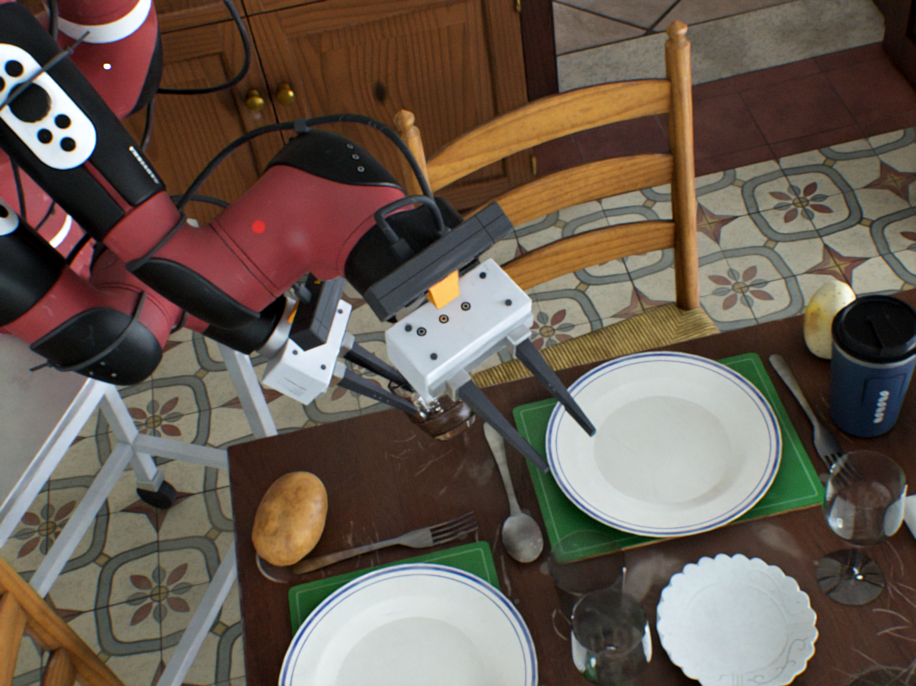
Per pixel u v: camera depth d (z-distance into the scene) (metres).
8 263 1.064
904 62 2.932
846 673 1.215
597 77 3.098
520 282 1.849
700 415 1.418
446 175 1.680
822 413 1.415
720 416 1.411
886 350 1.269
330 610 1.291
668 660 1.242
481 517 1.375
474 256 0.976
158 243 1.047
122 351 1.137
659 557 1.318
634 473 1.377
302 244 1.065
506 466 1.401
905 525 1.312
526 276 1.846
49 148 1.027
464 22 2.377
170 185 2.513
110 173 1.036
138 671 2.173
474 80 2.475
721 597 1.266
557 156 2.925
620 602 1.289
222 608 2.233
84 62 1.375
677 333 1.943
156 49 1.416
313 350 1.292
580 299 2.621
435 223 1.021
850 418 1.368
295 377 1.281
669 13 3.233
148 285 1.075
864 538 1.307
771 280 2.596
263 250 1.057
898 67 2.966
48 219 1.594
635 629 1.267
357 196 1.048
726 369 1.435
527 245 2.744
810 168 2.798
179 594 2.263
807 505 1.334
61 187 1.040
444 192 2.662
